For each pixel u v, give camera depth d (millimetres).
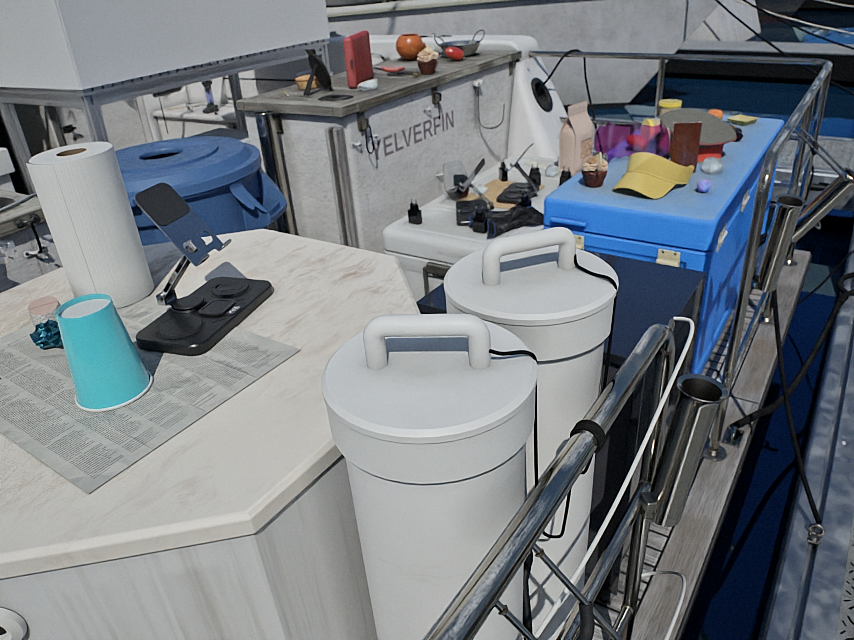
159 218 826
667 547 1463
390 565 591
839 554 1403
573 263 706
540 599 847
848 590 1322
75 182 862
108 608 607
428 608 602
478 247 1984
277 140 2170
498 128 2885
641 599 1352
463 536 556
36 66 2244
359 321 876
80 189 868
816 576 1360
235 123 3787
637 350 724
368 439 505
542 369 666
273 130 2143
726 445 1743
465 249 2003
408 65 2693
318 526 681
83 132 3820
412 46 2745
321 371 775
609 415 635
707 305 1846
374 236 2310
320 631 730
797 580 1356
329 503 688
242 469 632
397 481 528
